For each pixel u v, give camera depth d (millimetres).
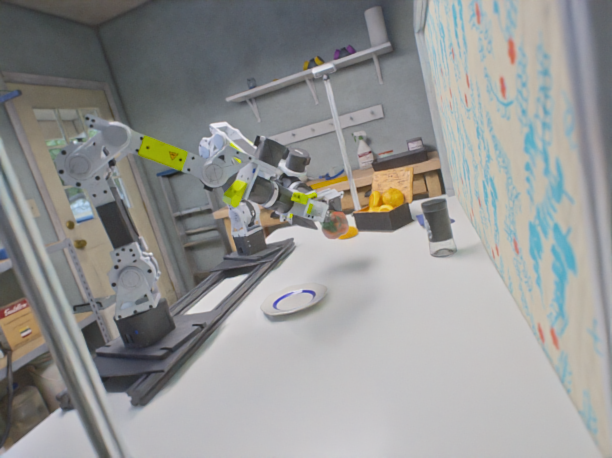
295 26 2737
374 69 2670
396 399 487
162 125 3235
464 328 601
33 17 2634
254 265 1305
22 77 2461
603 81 159
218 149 1196
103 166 705
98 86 3059
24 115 2441
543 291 440
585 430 373
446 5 730
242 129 3050
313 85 2806
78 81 2874
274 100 2919
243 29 2842
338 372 577
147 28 3044
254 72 2904
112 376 695
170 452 503
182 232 3391
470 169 879
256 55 2867
